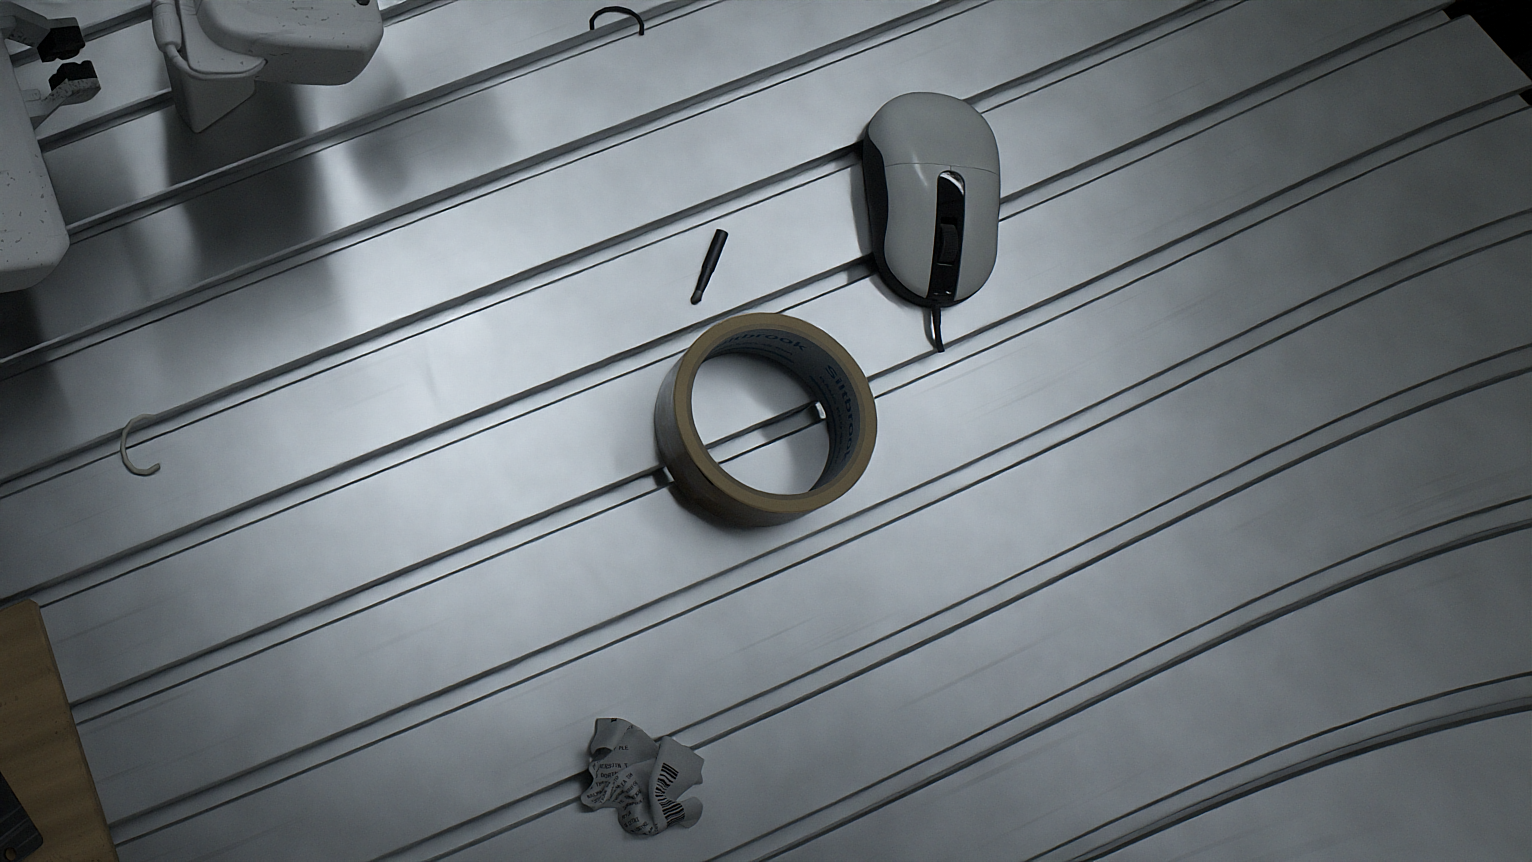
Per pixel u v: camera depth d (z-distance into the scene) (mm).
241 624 720
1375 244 761
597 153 812
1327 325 745
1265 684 675
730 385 754
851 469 687
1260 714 670
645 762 673
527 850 669
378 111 831
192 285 794
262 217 808
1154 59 814
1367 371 733
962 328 759
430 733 694
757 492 686
